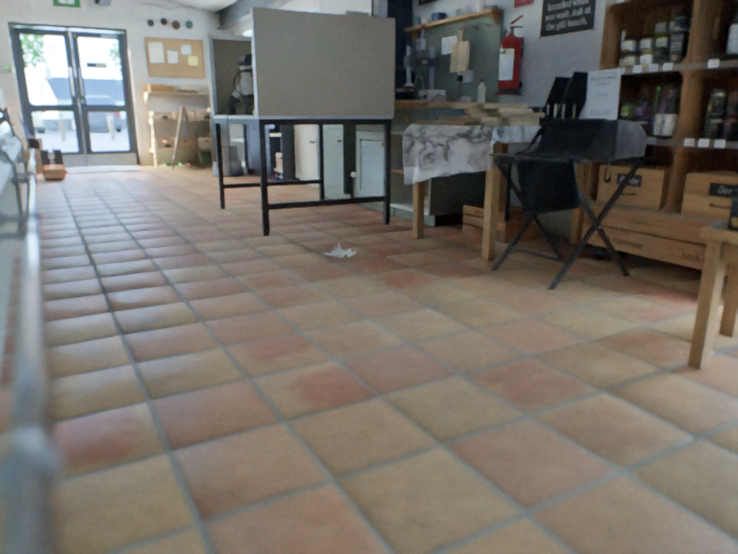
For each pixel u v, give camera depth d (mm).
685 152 2839
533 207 2758
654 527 1181
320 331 2249
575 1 3630
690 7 2983
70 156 9082
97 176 7902
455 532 1167
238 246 3703
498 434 1525
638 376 1863
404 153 3857
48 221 4565
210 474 1354
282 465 1389
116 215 4838
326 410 1652
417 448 1461
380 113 4166
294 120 3911
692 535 1159
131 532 1167
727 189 2646
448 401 1700
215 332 2238
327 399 1712
